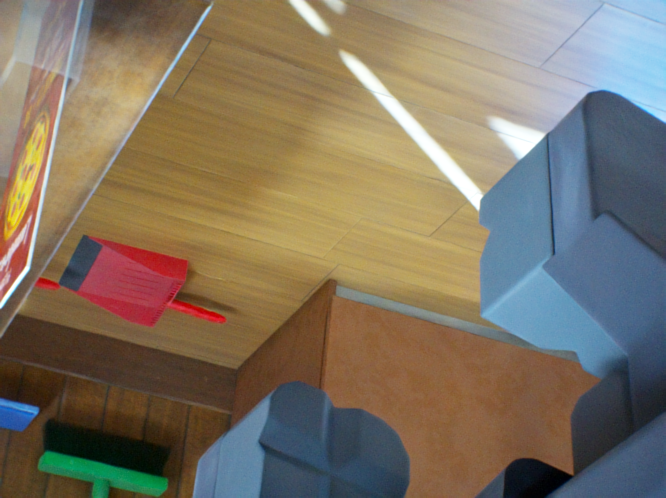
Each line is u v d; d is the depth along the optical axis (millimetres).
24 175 803
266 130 2692
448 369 3152
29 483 3286
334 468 160
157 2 891
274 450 156
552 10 2336
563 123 130
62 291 3309
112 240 3090
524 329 129
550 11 2339
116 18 907
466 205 2856
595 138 126
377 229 2962
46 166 751
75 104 991
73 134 1022
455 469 3060
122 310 3306
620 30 2364
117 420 3426
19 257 748
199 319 3372
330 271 3128
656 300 105
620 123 130
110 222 3026
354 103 2597
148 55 937
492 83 2513
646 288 107
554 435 3190
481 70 2485
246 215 2957
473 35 2406
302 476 154
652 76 2460
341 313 3104
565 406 3232
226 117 2667
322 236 3004
